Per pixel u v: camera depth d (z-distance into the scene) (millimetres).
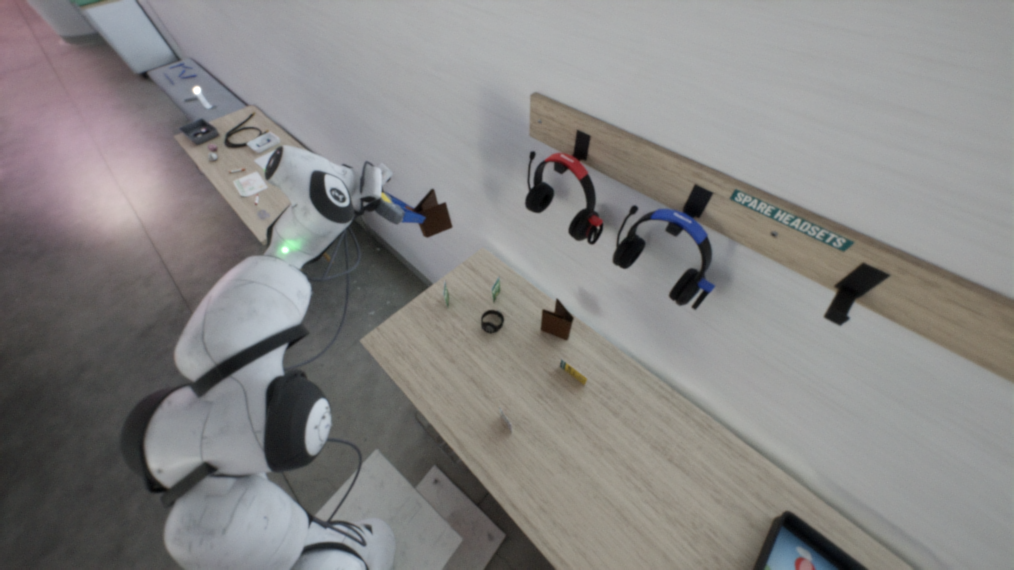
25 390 2020
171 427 391
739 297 666
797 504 793
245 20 1724
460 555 1509
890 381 560
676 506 798
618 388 957
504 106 804
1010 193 359
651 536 768
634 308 915
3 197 3049
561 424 908
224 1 1776
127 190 3048
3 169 3290
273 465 405
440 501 1626
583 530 778
